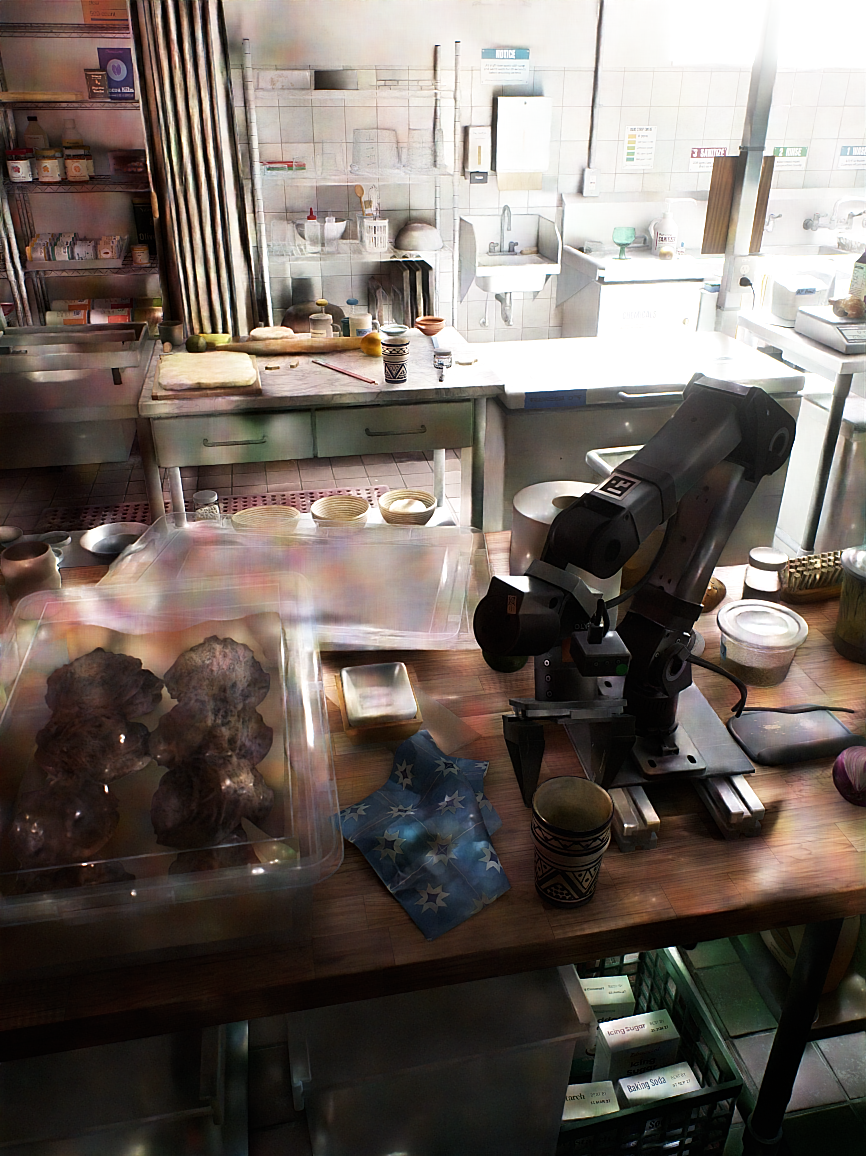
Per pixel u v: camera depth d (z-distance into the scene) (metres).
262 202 4.033
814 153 4.888
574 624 0.881
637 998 1.778
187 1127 0.981
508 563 1.578
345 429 2.544
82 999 0.824
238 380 2.464
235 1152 1.229
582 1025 1.051
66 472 4.366
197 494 3.151
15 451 2.464
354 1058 1.015
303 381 2.577
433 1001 1.078
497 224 4.714
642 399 2.642
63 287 4.472
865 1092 1.685
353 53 4.248
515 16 4.308
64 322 4.073
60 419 2.371
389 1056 1.017
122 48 3.820
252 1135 1.613
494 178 4.629
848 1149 1.594
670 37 4.482
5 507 4.002
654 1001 1.698
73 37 3.955
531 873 0.957
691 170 4.799
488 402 2.837
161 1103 0.969
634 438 2.760
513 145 4.474
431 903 0.908
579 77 4.486
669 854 0.982
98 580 1.520
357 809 1.017
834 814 1.036
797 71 4.674
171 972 0.849
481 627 0.856
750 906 0.922
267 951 0.870
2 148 4.151
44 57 4.023
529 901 0.925
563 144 4.617
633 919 0.905
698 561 0.991
